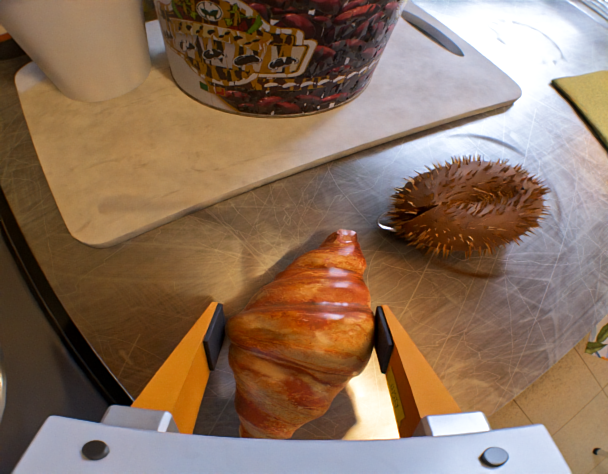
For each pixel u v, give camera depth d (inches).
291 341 5.78
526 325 7.96
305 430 6.80
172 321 7.19
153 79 8.41
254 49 5.88
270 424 5.92
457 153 9.16
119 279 7.30
